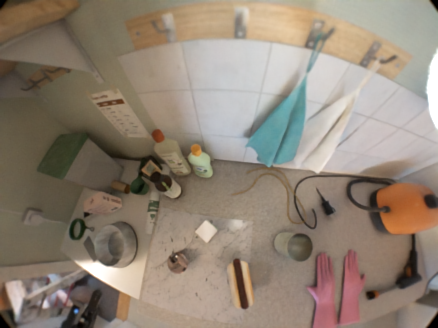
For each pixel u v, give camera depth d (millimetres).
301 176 448
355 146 289
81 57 154
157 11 110
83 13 96
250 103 251
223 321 231
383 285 198
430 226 146
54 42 98
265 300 256
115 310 698
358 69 130
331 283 238
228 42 152
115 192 493
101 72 202
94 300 143
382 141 238
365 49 99
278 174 458
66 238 370
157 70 201
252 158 454
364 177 414
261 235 357
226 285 287
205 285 288
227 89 229
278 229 361
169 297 267
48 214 336
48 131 335
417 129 158
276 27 118
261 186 438
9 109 174
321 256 296
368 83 140
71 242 364
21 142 232
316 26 101
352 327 488
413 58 74
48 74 168
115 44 154
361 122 214
